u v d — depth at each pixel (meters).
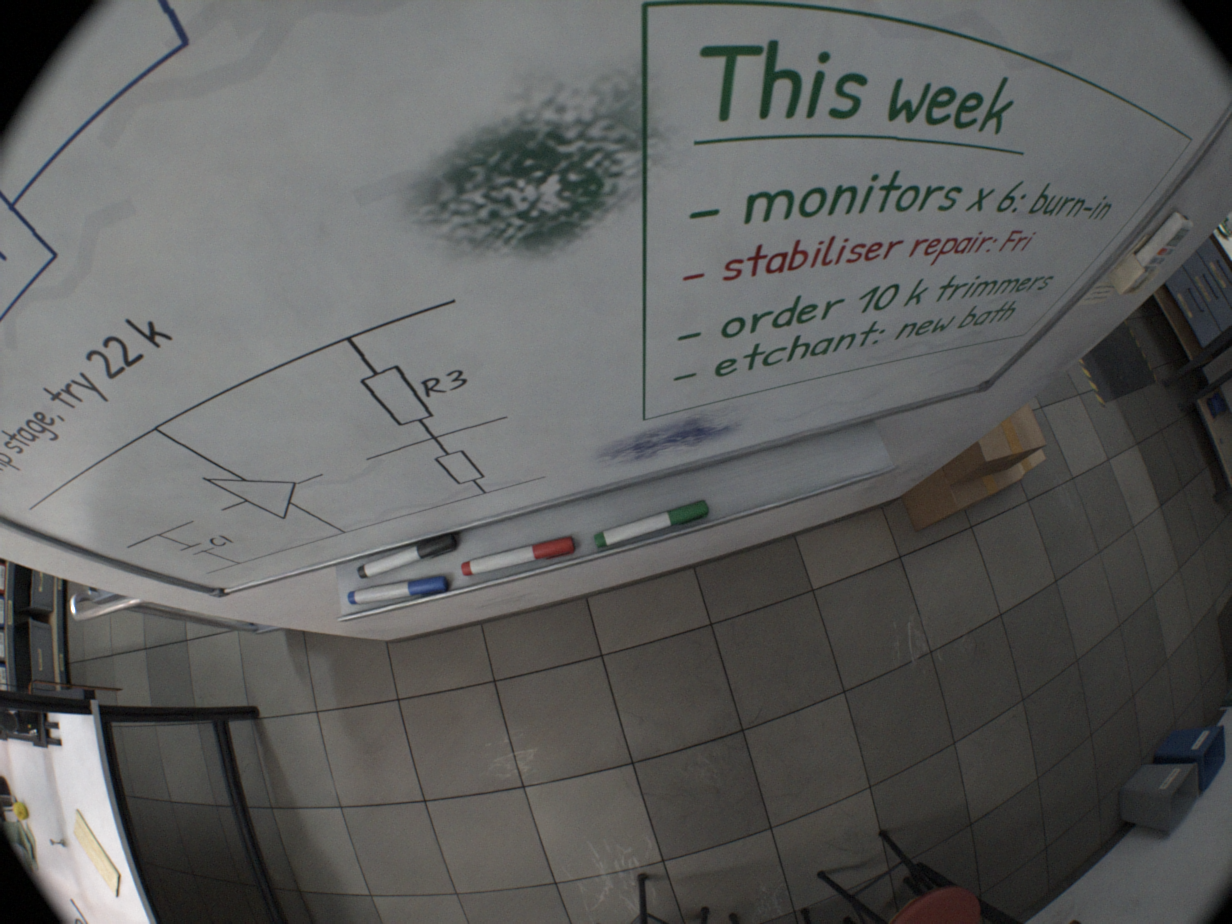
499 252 0.229
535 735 1.359
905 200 0.254
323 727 1.341
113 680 1.316
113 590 0.444
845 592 1.490
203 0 0.061
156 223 0.125
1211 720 1.157
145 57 0.064
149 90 0.076
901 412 0.633
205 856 1.106
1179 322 1.688
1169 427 1.694
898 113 0.189
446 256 0.220
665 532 0.588
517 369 0.329
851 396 0.544
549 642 1.452
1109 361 1.808
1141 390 1.762
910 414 0.709
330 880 1.149
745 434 0.565
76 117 0.061
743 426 0.541
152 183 0.109
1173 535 1.501
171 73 0.077
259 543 0.451
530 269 0.247
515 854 1.229
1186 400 1.670
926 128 0.199
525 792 1.301
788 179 0.227
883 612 1.465
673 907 1.170
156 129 0.091
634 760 1.335
